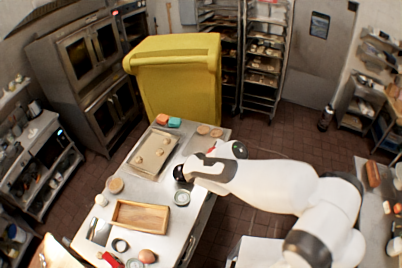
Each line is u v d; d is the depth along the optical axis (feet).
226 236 5.424
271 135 8.116
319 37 6.353
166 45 5.142
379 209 2.402
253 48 6.548
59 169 7.082
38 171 5.900
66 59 4.305
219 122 8.398
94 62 5.406
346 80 6.876
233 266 4.709
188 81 5.619
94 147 7.388
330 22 5.530
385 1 3.010
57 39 3.828
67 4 5.475
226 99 8.923
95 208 3.256
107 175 7.354
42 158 5.505
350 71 6.432
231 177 1.324
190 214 3.124
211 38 5.283
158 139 4.267
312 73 7.883
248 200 1.247
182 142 4.168
